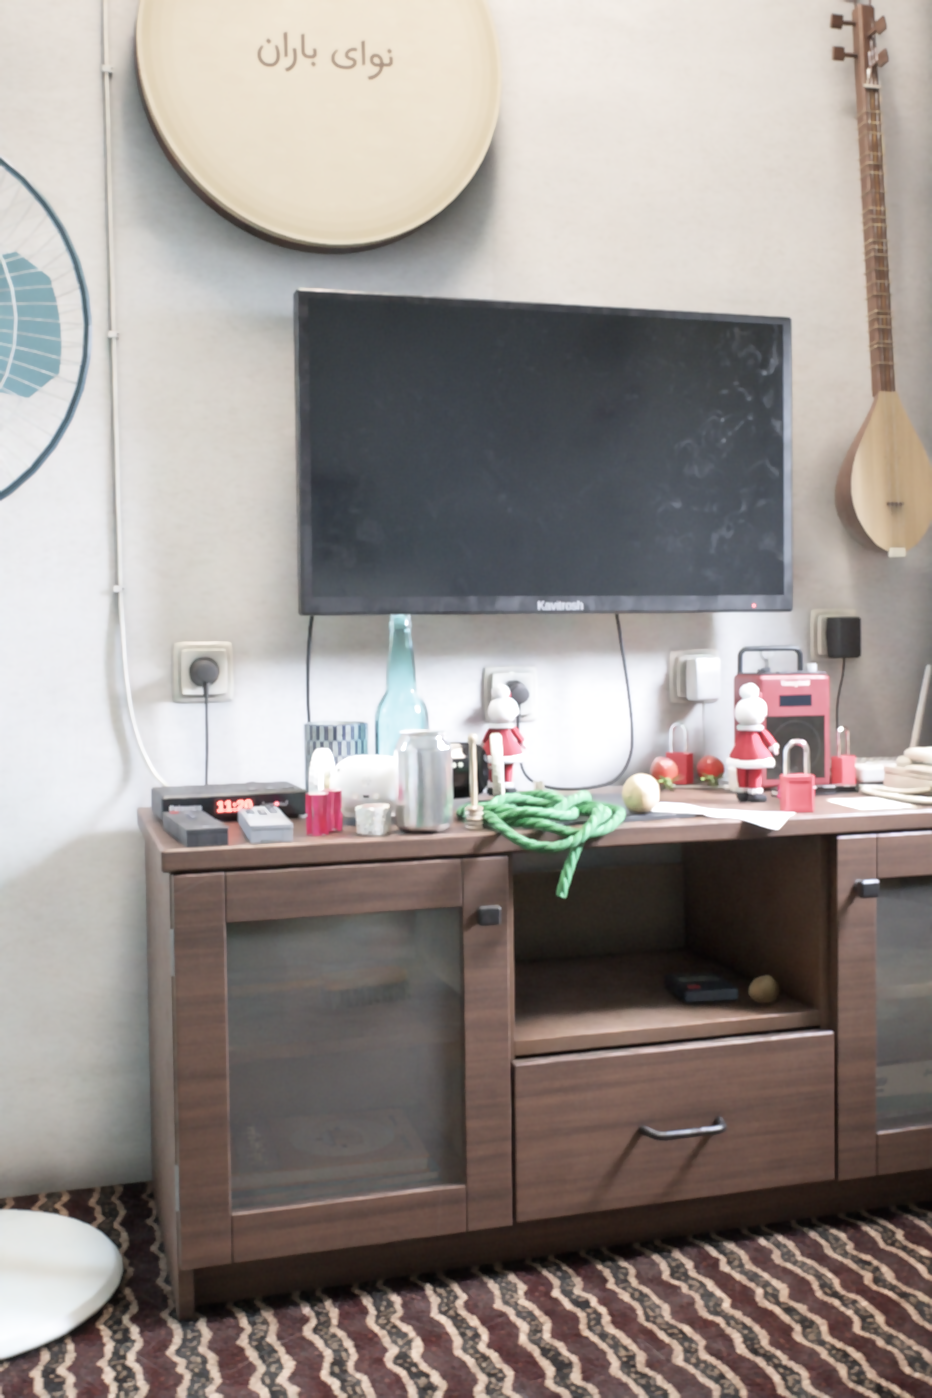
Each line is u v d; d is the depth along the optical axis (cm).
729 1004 179.3
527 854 209.1
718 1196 175.9
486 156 203.9
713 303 214.8
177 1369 144.1
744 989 186.9
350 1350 147.5
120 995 193.0
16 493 187.1
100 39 188.3
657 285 212.1
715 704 217.0
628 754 213.2
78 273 146.3
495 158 204.3
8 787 188.0
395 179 194.7
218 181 187.9
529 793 177.4
